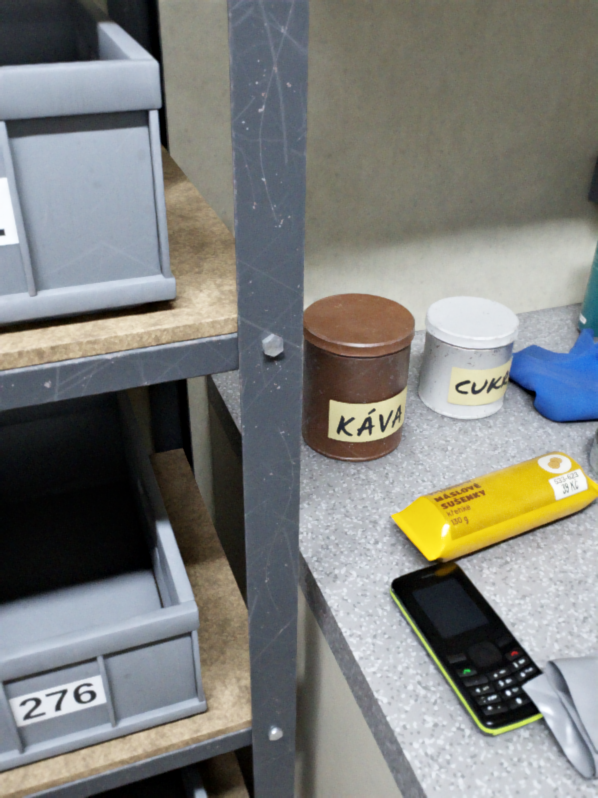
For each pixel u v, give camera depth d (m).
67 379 0.373
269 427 0.427
